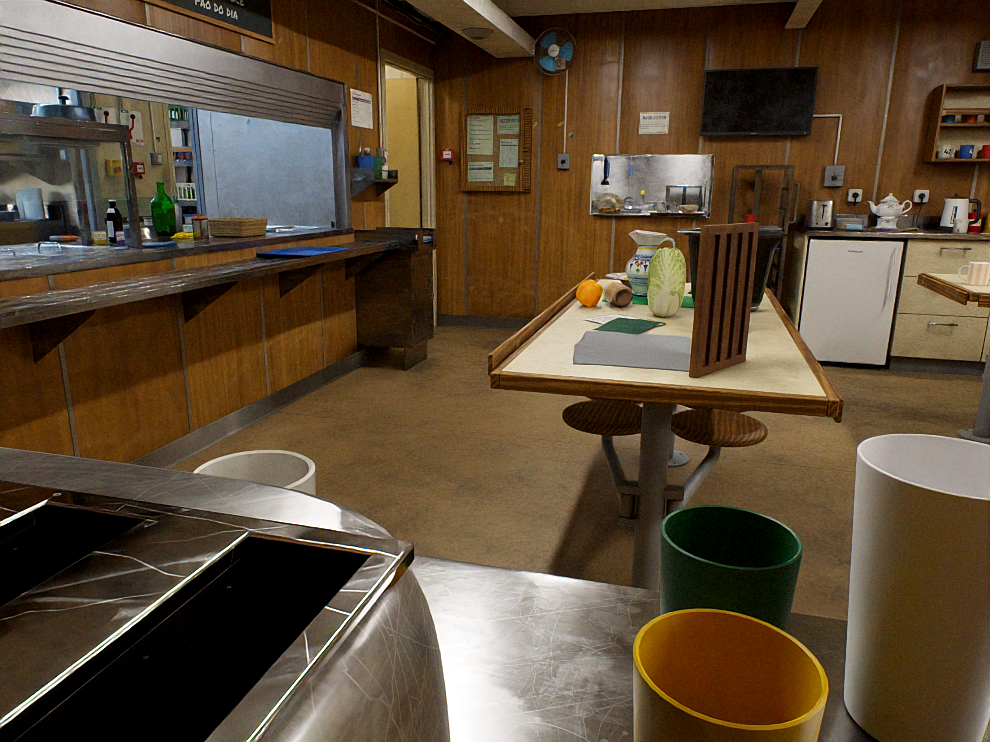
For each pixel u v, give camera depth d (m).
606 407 2.408
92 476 0.208
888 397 4.128
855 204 5.031
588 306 2.552
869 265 4.581
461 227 5.846
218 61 3.161
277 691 0.120
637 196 8.170
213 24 3.077
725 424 2.248
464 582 0.507
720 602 0.353
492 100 5.531
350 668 0.132
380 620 0.147
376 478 2.933
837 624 0.462
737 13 4.941
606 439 2.367
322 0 3.928
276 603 0.176
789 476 2.990
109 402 2.690
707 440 2.147
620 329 2.158
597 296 2.530
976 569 0.315
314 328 4.116
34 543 0.187
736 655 0.310
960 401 4.063
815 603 2.080
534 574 0.518
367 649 0.138
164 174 5.880
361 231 4.483
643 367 1.711
